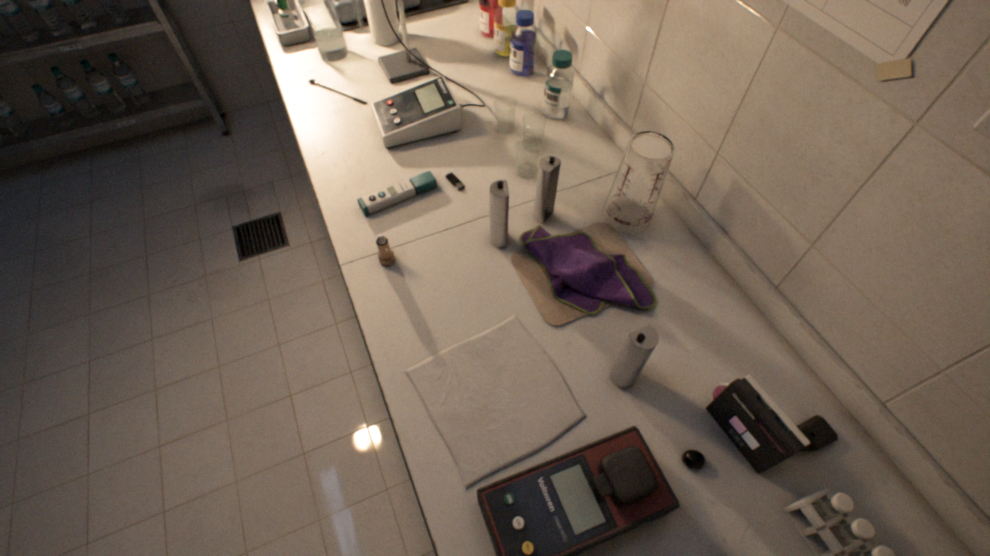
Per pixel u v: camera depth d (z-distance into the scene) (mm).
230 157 2323
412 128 1025
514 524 587
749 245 809
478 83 1171
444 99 1042
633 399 736
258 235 2148
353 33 1297
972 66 467
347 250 898
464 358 775
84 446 1580
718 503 656
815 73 609
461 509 655
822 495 613
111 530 1444
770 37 649
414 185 958
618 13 914
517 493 610
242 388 1684
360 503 1478
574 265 838
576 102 1128
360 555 1401
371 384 1687
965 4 456
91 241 2049
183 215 2124
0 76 2018
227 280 1933
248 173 2262
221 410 1642
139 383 1698
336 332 1800
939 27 480
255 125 2450
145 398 1667
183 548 1416
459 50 1249
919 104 518
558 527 589
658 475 621
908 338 616
